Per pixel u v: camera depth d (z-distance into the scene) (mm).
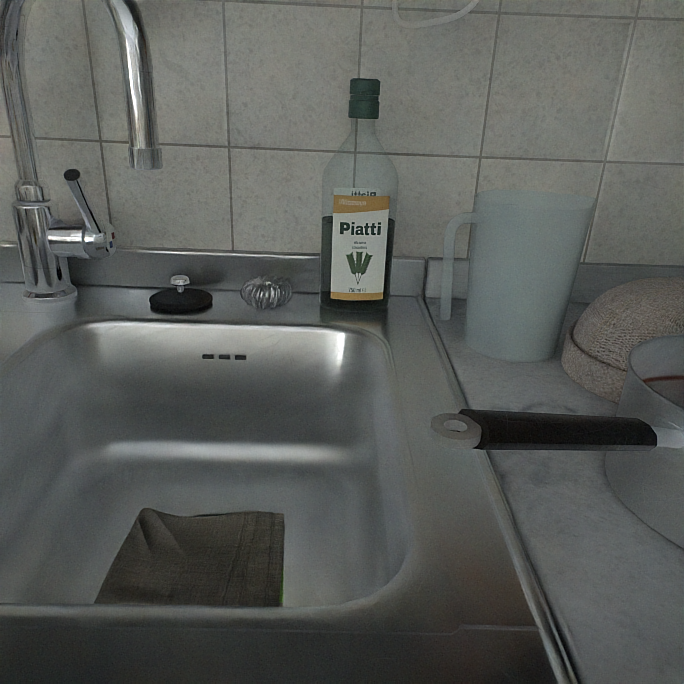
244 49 661
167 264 729
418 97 682
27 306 666
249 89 677
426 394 512
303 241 748
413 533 353
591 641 287
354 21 651
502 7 647
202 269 732
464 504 377
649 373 432
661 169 717
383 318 677
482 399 507
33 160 635
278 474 682
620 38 661
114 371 663
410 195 726
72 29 652
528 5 647
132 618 287
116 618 287
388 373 546
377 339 619
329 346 655
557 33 658
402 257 734
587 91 682
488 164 713
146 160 480
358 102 613
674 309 494
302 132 696
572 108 689
